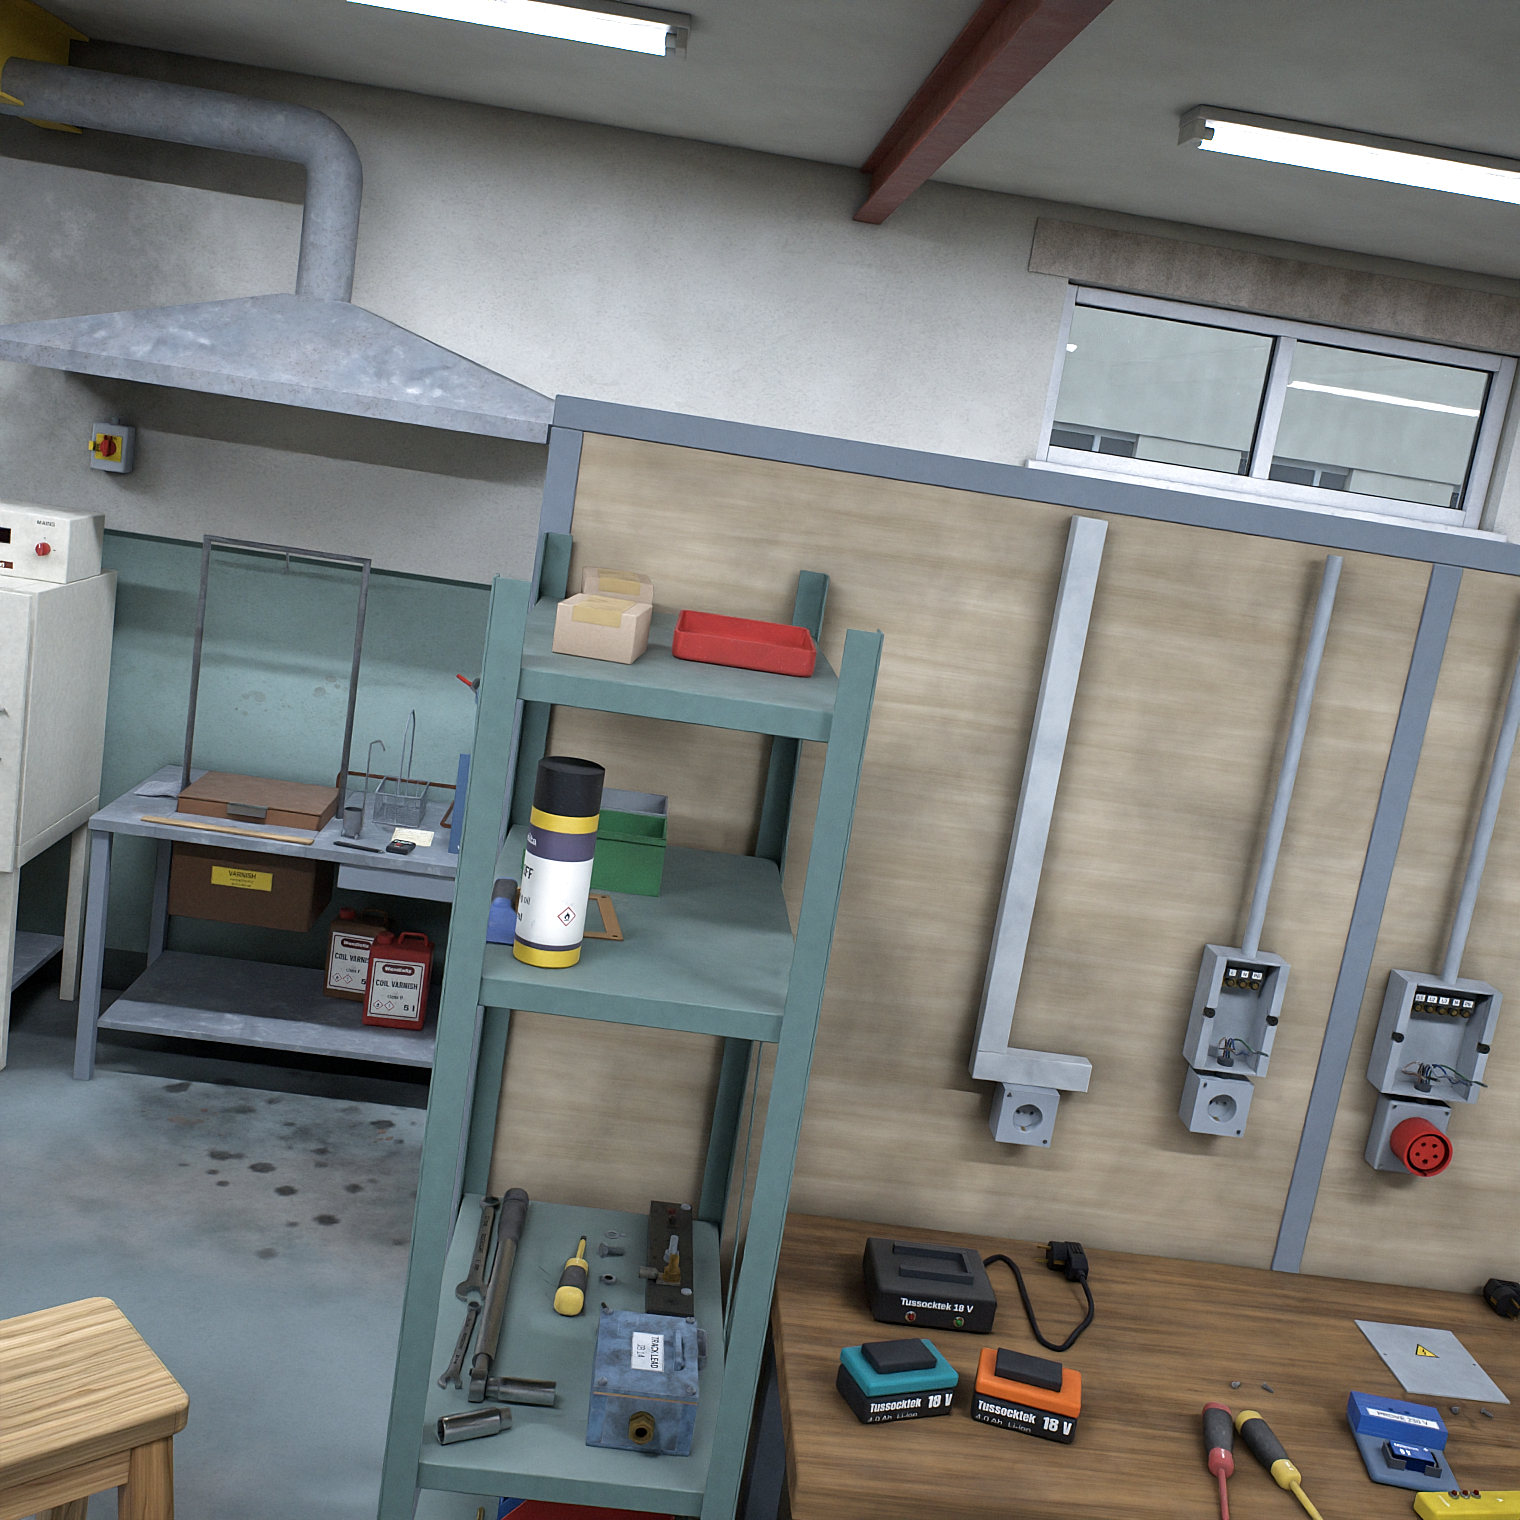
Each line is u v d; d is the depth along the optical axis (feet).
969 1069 7.146
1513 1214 7.457
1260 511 6.762
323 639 15.340
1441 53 8.451
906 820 6.959
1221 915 7.110
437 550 15.230
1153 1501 5.591
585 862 5.119
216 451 14.961
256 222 14.592
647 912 5.888
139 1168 12.577
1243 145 10.459
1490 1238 7.475
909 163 11.474
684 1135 7.188
